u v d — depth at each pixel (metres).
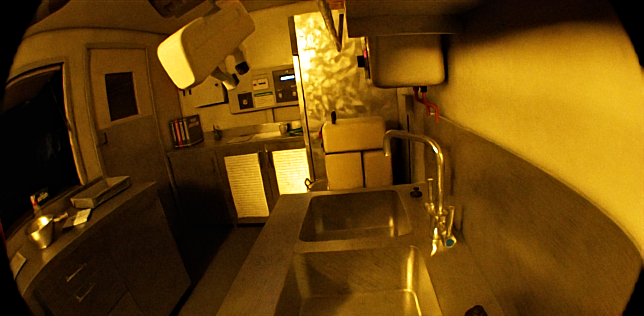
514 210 0.406
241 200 2.652
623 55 0.108
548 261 0.292
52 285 0.632
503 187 0.446
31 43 0.680
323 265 0.749
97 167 1.601
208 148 2.482
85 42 1.342
